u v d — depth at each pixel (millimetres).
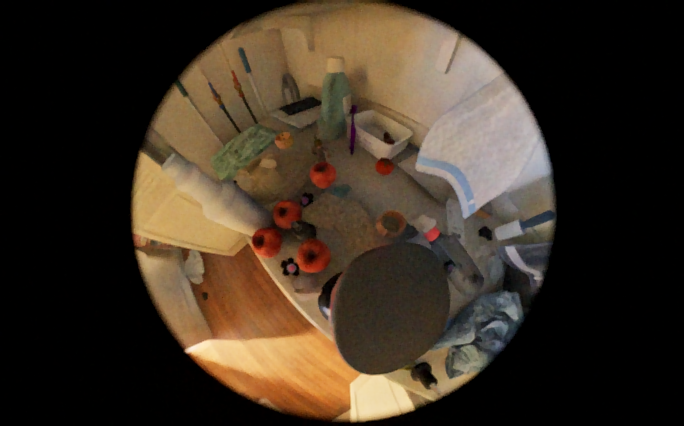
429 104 304
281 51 420
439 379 133
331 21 216
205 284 916
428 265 194
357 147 430
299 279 229
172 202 374
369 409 290
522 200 221
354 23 200
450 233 302
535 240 200
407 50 209
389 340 126
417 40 168
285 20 186
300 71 514
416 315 149
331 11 178
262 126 503
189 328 518
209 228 674
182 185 101
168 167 78
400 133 411
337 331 121
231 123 548
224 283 954
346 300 142
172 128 285
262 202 320
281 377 599
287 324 854
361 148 428
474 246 283
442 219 320
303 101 508
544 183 135
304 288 214
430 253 207
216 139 502
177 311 525
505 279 220
